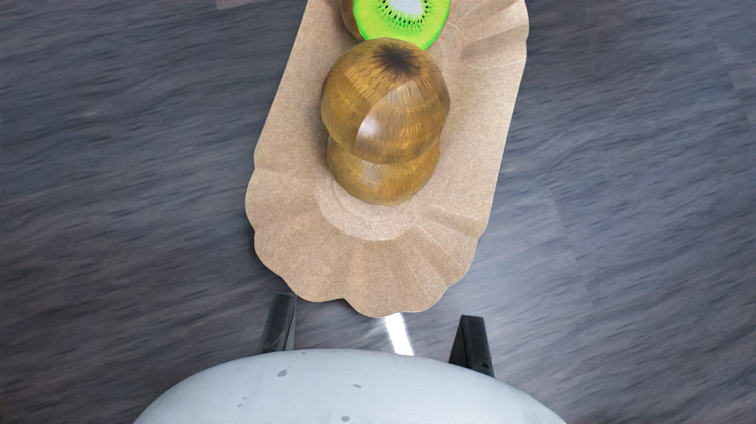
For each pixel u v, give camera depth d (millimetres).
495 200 287
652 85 316
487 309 275
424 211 277
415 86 217
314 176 272
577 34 314
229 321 254
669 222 301
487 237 282
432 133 230
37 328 240
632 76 315
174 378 246
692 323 292
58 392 237
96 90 264
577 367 277
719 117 320
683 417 281
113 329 246
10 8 265
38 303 242
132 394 242
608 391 277
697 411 283
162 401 73
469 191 270
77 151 257
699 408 284
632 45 319
